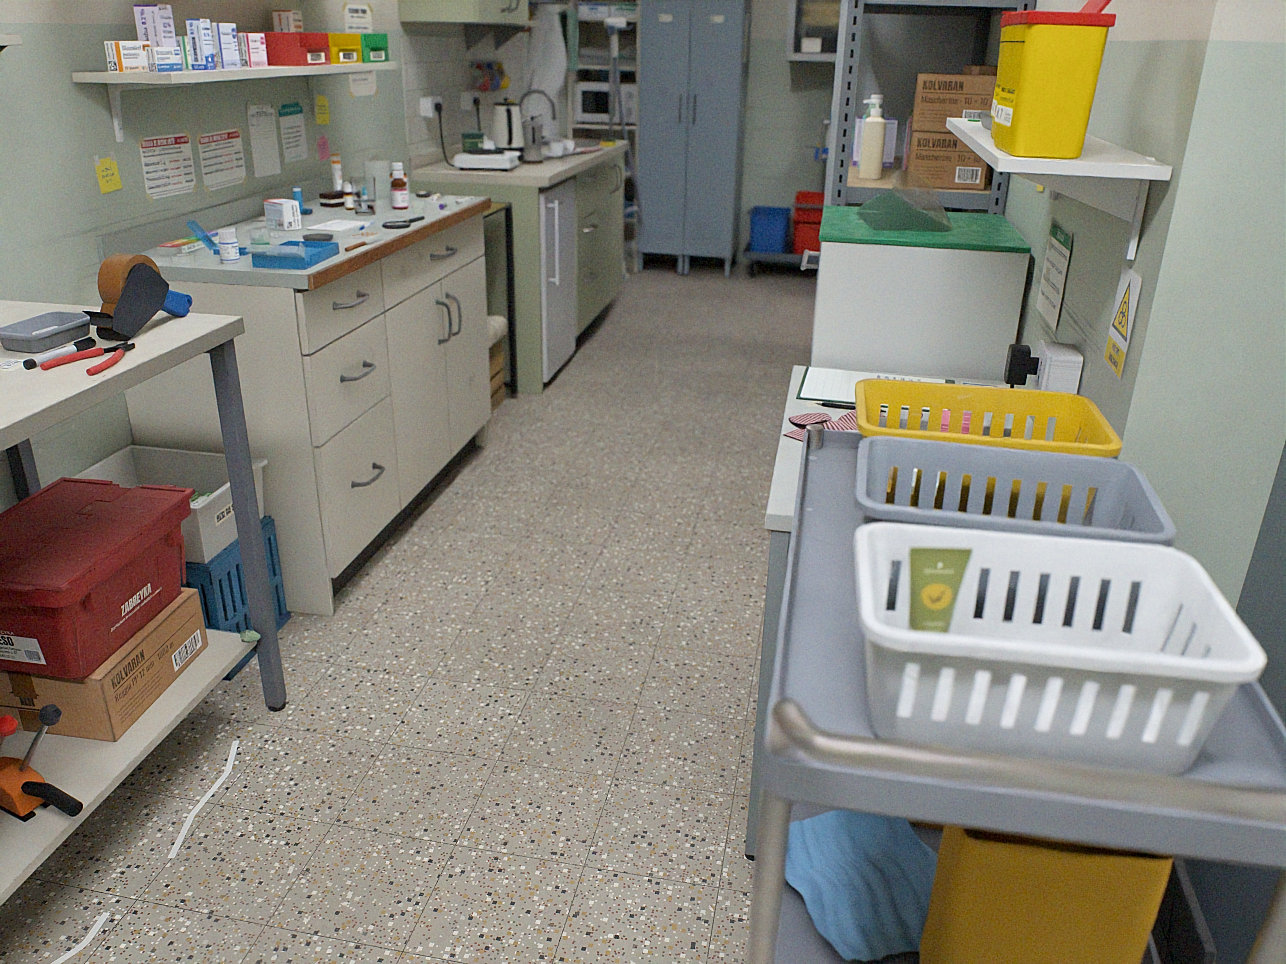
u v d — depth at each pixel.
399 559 2.908
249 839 1.884
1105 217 1.596
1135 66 1.496
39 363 1.601
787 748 0.771
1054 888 0.898
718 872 1.837
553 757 2.123
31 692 1.805
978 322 2.198
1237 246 1.275
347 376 2.499
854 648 0.958
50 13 2.115
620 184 5.137
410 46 3.880
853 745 0.690
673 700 2.315
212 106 2.707
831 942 1.055
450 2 3.714
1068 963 0.938
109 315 1.697
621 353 4.839
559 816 1.962
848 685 0.903
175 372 2.416
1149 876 0.879
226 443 1.986
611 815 1.968
